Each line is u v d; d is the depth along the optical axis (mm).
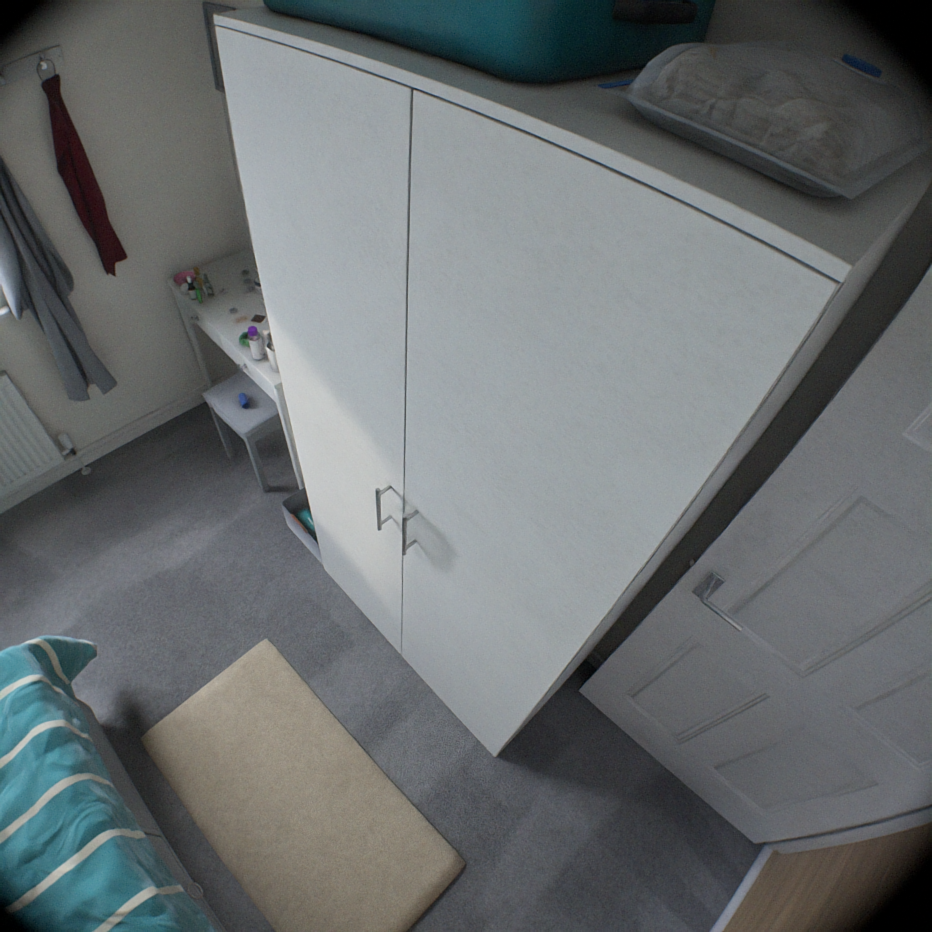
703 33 695
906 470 791
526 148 525
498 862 1695
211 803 1728
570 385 658
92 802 1217
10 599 2110
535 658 1156
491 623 1233
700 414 543
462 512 1049
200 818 1695
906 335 695
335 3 666
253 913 1545
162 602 2173
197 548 2341
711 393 521
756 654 1262
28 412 2135
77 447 2494
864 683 1062
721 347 488
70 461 2494
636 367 572
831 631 1066
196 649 2066
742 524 1094
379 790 1804
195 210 2220
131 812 1388
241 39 761
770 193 438
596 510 746
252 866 1623
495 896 1631
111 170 1875
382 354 956
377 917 1564
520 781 1861
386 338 917
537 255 590
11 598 2113
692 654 1448
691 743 1690
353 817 1744
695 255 460
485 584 1146
